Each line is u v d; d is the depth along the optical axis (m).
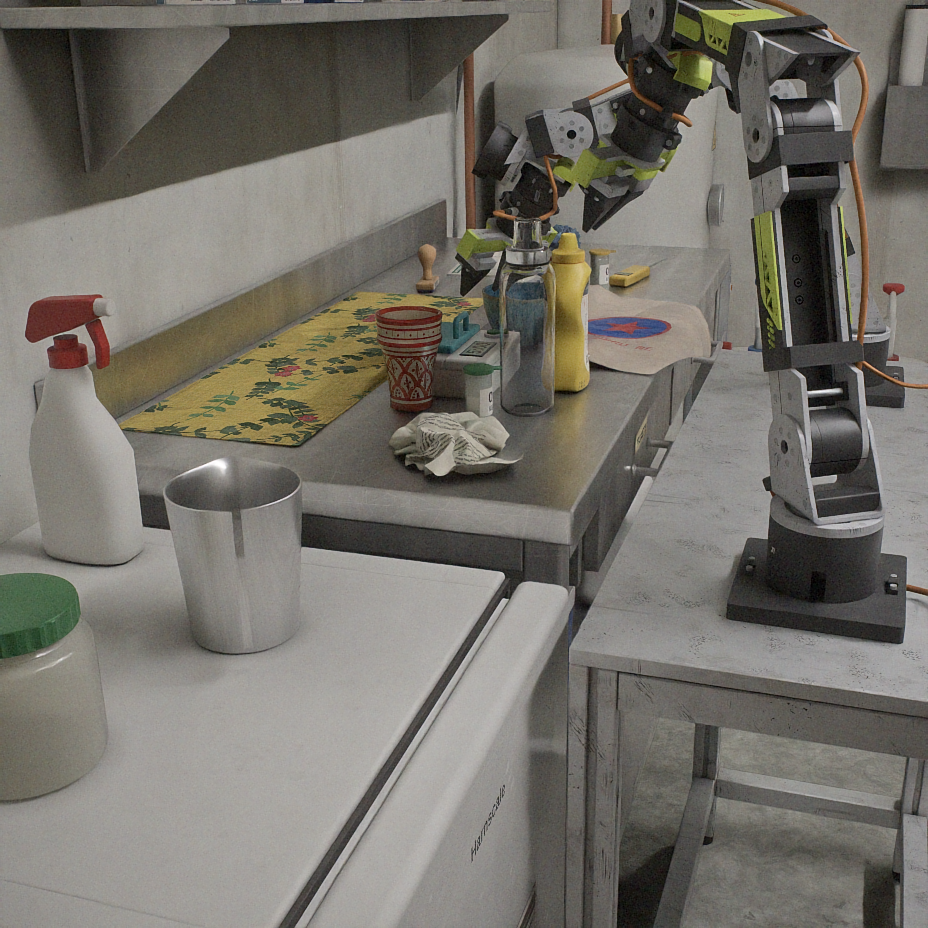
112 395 1.432
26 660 1.012
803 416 0.996
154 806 0.824
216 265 1.663
